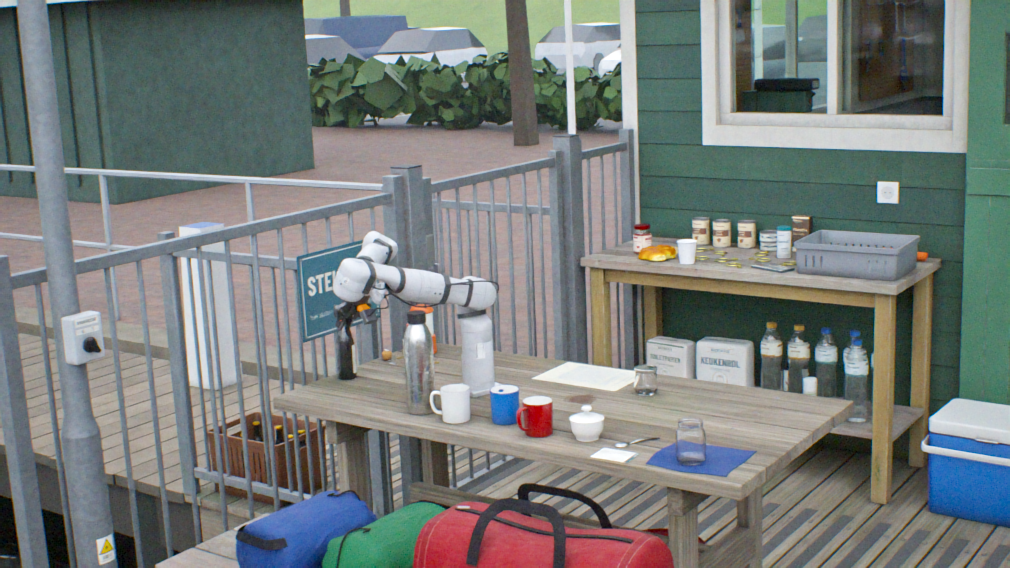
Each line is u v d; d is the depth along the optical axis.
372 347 4.436
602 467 3.235
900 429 4.848
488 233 5.765
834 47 5.107
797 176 5.268
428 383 3.643
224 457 5.137
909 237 4.845
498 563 2.851
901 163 5.009
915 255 4.813
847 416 3.575
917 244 4.820
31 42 3.059
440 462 4.328
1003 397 4.897
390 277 3.565
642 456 3.243
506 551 2.863
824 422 3.441
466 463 5.429
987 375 4.916
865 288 4.626
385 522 3.198
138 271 3.527
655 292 5.690
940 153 4.915
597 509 2.939
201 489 5.251
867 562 4.298
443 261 4.658
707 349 5.363
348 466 3.942
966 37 4.767
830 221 5.227
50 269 3.179
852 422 4.955
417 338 3.610
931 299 5.024
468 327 3.787
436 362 4.188
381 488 4.546
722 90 5.424
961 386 4.984
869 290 4.618
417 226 4.443
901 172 5.015
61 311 3.197
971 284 4.884
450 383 3.955
